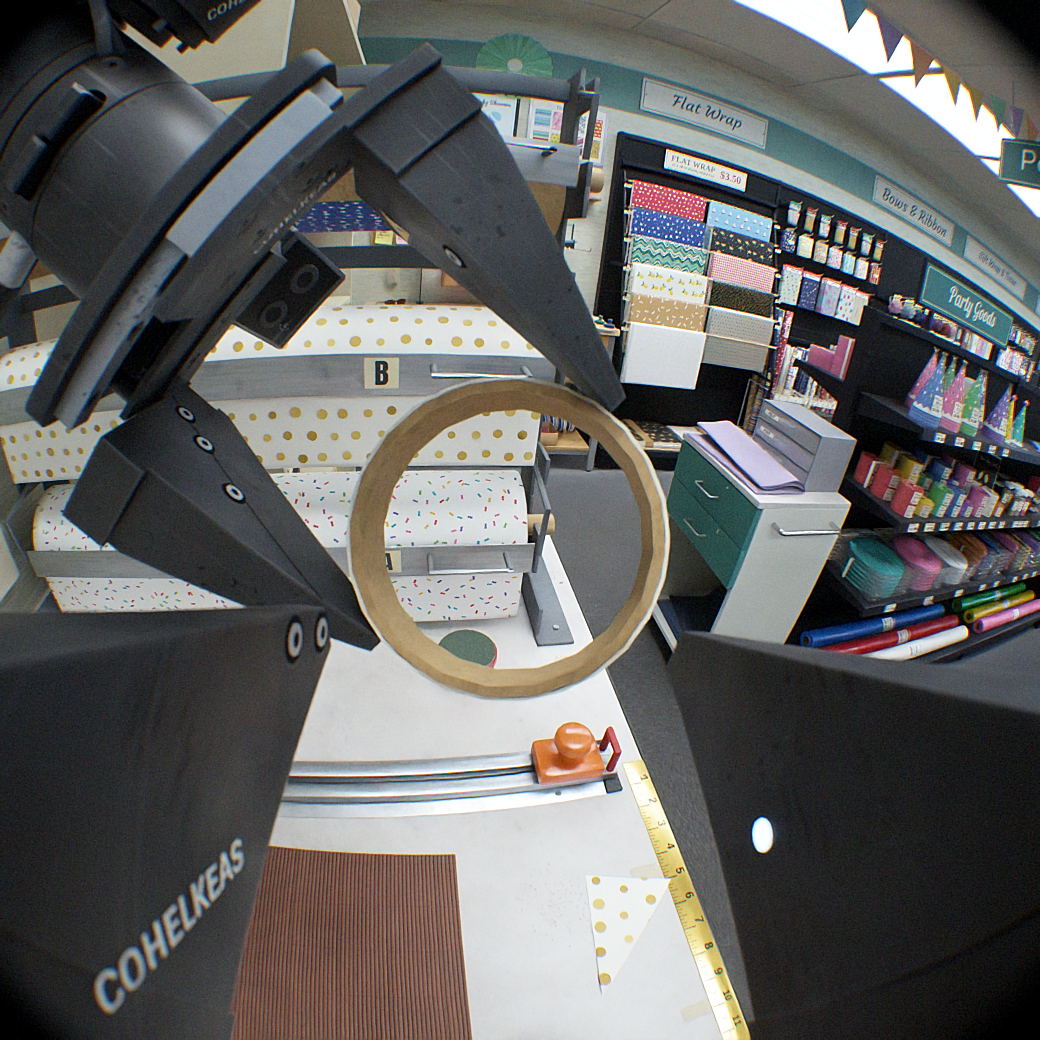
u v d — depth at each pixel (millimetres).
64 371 74
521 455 497
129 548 101
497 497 543
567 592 675
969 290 1195
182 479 104
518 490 552
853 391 1332
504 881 346
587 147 340
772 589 1430
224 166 72
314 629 88
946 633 1701
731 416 3635
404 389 430
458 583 557
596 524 2605
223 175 70
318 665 91
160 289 81
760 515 1254
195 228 73
